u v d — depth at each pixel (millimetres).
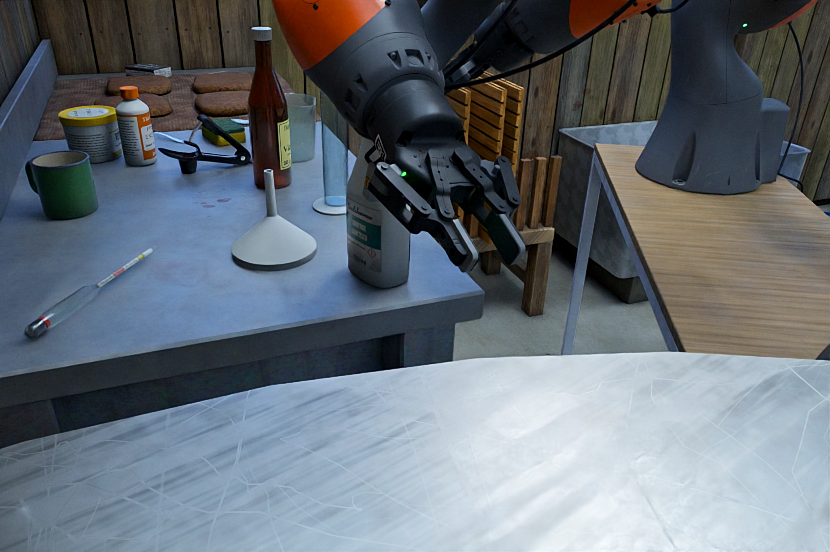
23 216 1041
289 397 107
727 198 1251
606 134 2720
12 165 1158
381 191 522
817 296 923
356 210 842
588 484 92
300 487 91
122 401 880
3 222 1019
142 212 1067
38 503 87
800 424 105
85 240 971
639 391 111
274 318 796
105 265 904
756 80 1231
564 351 1797
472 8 653
